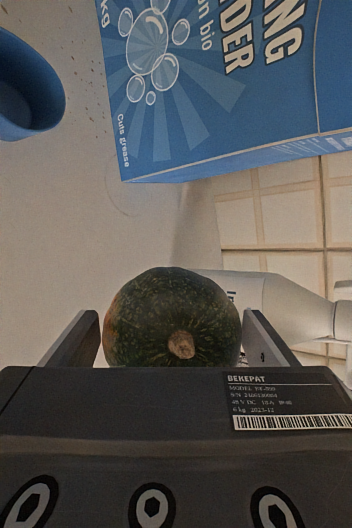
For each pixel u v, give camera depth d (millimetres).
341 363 361
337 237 316
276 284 238
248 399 64
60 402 63
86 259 234
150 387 68
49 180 208
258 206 361
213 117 190
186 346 110
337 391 66
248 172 354
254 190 357
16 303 191
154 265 301
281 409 61
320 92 144
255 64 164
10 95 180
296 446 54
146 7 201
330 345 364
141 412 61
